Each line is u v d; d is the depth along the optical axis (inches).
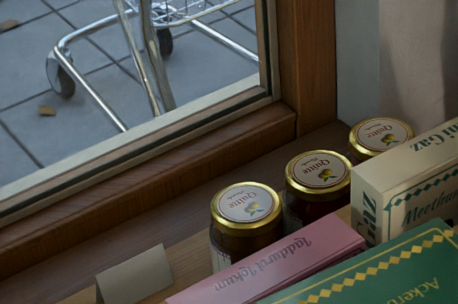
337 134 50.43
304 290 24.28
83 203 45.62
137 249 45.25
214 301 30.22
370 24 46.22
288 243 31.87
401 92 48.76
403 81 48.47
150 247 45.29
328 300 24.00
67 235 45.55
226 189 40.55
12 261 44.48
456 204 33.80
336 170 40.92
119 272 41.48
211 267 43.48
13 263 44.57
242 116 49.65
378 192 31.63
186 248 44.46
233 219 39.17
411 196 32.22
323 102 50.47
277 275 30.86
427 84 49.58
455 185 33.23
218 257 40.29
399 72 48.00
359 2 46.23
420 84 49.28
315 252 31.48
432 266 24.57
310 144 49.99
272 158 49.38
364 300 23.92
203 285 30.74
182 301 30.30
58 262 44.94
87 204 45.56
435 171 32.26
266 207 39.55
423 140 33.31
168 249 44.48
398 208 32.16
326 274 24.62
